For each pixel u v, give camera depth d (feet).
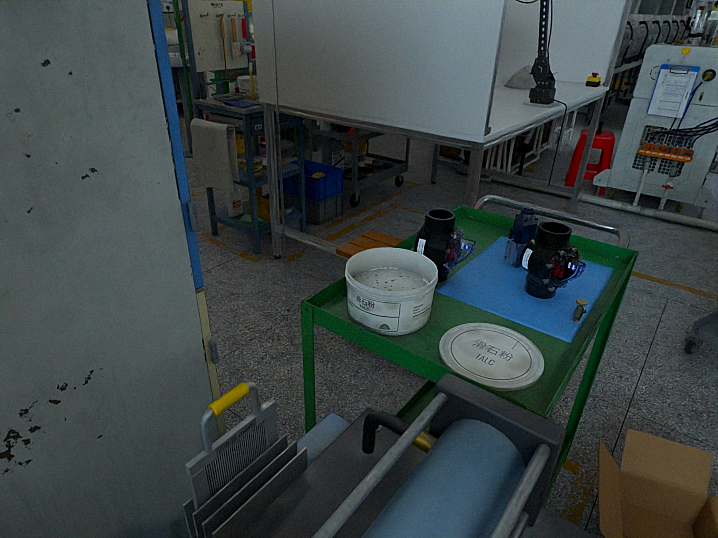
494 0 5.071
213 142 8.422
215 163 8.600
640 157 12.054
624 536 4.491
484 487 1.597
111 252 1.961
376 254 3.124
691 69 10.421
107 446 2.248
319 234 10.275
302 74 7.057
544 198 12.624
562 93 8.952
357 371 6.446
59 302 1.854
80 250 1.856
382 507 1.955
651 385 6.352
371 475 1.547
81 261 1.873
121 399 2.228
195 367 2.542
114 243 1.959
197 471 1.739
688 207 12.307
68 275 1.850
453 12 5.379
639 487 4.651
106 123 1.785
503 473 1.672
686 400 6.121
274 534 1.844
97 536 2.370
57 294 1.839
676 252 9.946
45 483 2.050
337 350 6.828
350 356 6.719
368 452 2.172
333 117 7.063
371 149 16.523
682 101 10.720
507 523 1.416
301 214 10.059
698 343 6.728
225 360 6.575
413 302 2.710
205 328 2.520
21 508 1.998
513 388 2.424
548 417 2.145
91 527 2.322
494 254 3.790
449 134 5.982
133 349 2.194
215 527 1.799
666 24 32.547
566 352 2.720
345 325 2.754
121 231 1.967
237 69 14.774
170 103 1.970
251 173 8.594
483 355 2.648
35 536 2.092
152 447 2.476
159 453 2.529
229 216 9.811
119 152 1.858
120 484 2.383
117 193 1.903
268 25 7.111
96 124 1.758
